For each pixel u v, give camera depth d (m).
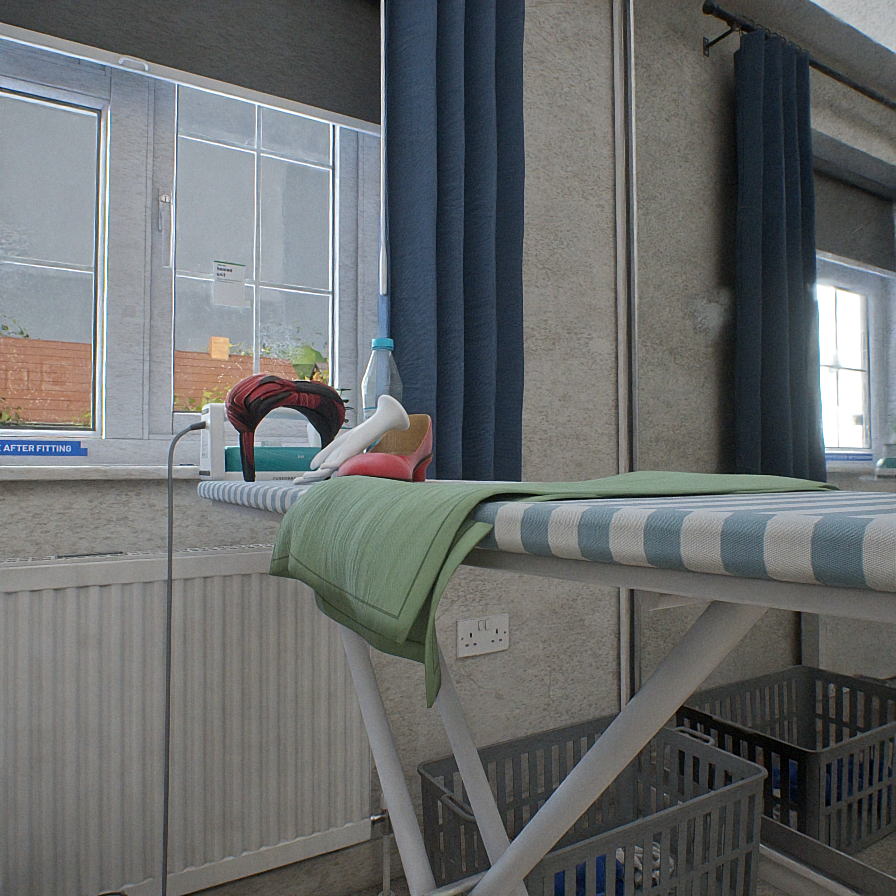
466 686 1.574
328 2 1.580
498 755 1.491
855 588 0.232
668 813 1.191
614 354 1.840
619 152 1.824
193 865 1.171
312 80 1.551
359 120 1.600
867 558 0.217
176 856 1.155
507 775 1.628
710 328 1.585
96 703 1.099
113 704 1.112
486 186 1.459
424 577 0.326
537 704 1.679
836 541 0.223
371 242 1.696
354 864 1.405
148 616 1.148
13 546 1.127
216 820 1.190
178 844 1.157
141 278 1.422
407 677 1.497
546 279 1.725
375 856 1.430
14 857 1.039
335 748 1.310
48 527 1.154
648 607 0.328
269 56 1.501
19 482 1.133
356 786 1.327
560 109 1.764
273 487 0.633
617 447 1.837
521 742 1.525
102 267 1.391
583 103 1.806
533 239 1.707
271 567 0.550
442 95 1.441
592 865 1.110
